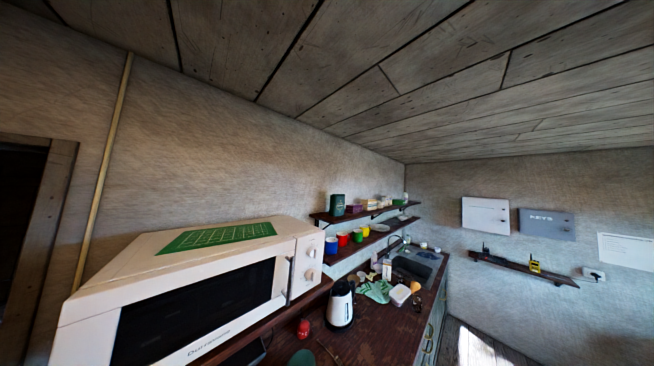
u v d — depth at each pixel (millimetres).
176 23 330
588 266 1061
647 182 955
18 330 305
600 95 506
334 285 820
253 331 328
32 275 315
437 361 1138
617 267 989
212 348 281
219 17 314
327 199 978
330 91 546
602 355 989
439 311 1253
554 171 1213
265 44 371
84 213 364
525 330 1220
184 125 491
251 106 641
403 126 828
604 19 288
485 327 1380
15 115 309
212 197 543
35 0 297
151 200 440
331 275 1003
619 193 1014
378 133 953
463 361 1146
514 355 1203
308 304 841
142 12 311
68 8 309
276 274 374
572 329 1075
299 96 585
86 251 362
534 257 1232
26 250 311
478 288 1444
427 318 809
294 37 350
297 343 655
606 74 417
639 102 534
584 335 1041
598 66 393
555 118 671
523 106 588
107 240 386
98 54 378
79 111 359
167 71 464
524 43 344
